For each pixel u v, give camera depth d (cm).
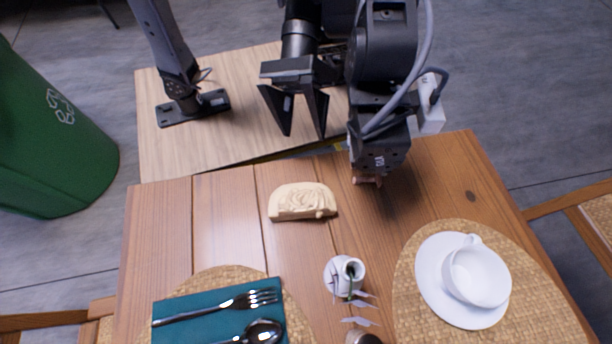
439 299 40.0
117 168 133.9
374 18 25.6
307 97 35.2
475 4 207.0
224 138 62.8
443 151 54.6
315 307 40.9
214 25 189.3
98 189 124.8
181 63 47.9
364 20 25.7
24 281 110.2
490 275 39.5
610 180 57.7
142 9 40.6
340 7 32.6
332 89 70.7
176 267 43.2
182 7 198.3
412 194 50.0
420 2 206.9
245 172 51.5
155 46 47.0
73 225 121.3
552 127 152.6
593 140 148.9
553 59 179.3
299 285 42.3
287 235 46.0
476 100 161.0
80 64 168.8
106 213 124.2
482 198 49.9
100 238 118.9
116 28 184.3
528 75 171.8
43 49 174.6
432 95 31.3
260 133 63.7
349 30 34.7
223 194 49.3
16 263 113.4
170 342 37.4
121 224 122.0
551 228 124.9
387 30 24.5
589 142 148.2
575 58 180.2
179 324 38.4
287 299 40.9
